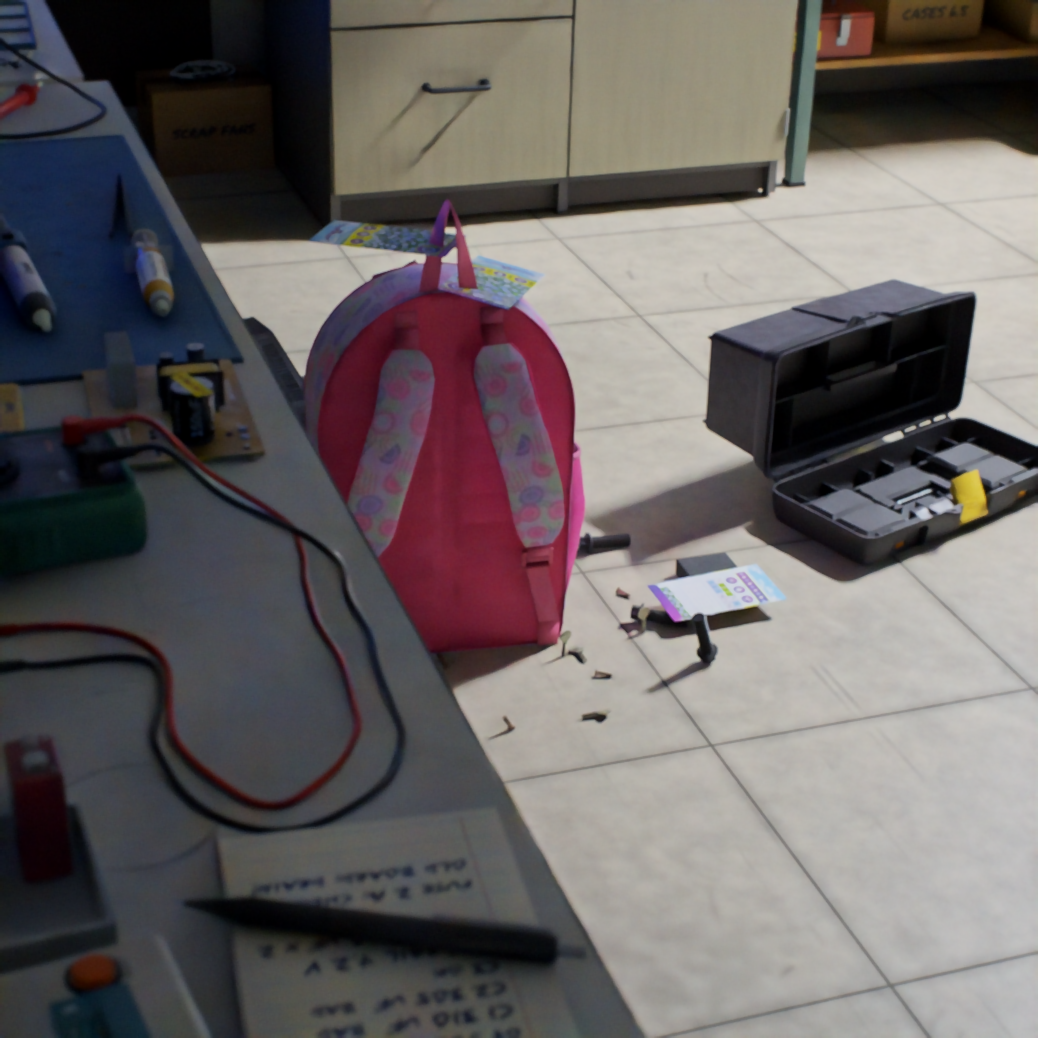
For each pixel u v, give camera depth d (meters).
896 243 3.552
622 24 3.487
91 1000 0.573
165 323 1.133
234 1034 0.608
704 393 2.914
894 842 1.925
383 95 3.400
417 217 3.572
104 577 0.867
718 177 3.740
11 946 0.626
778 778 2.019
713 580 2.342
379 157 3.449
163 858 0.687
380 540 2.094
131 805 0.714
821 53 4.046
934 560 2.457
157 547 0.893
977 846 1.923
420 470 2.112
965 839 1.933
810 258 3.468
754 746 2.071
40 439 0.909
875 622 2.313
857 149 4.088
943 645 2.269
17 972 0.596
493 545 2.173
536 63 3.467
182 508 0.929
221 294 1.186
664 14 3.505
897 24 4.167
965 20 4.223
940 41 4.228
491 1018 0.608
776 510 2.525
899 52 4.130
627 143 3.596
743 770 2.030
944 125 4.271
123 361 1.010
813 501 2.533
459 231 2.003
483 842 0.689
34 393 1.046
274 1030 0.600
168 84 3.775
